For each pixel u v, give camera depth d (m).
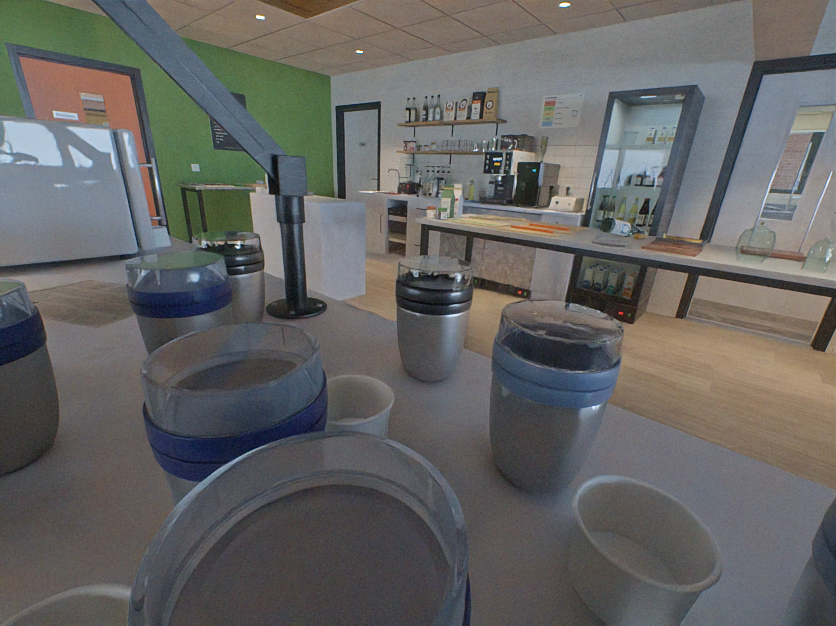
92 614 0.205
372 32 3.891
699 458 0.411
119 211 1.038
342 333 0.677
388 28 3.758
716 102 3.073
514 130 4.197
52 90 3.778
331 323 0.718
